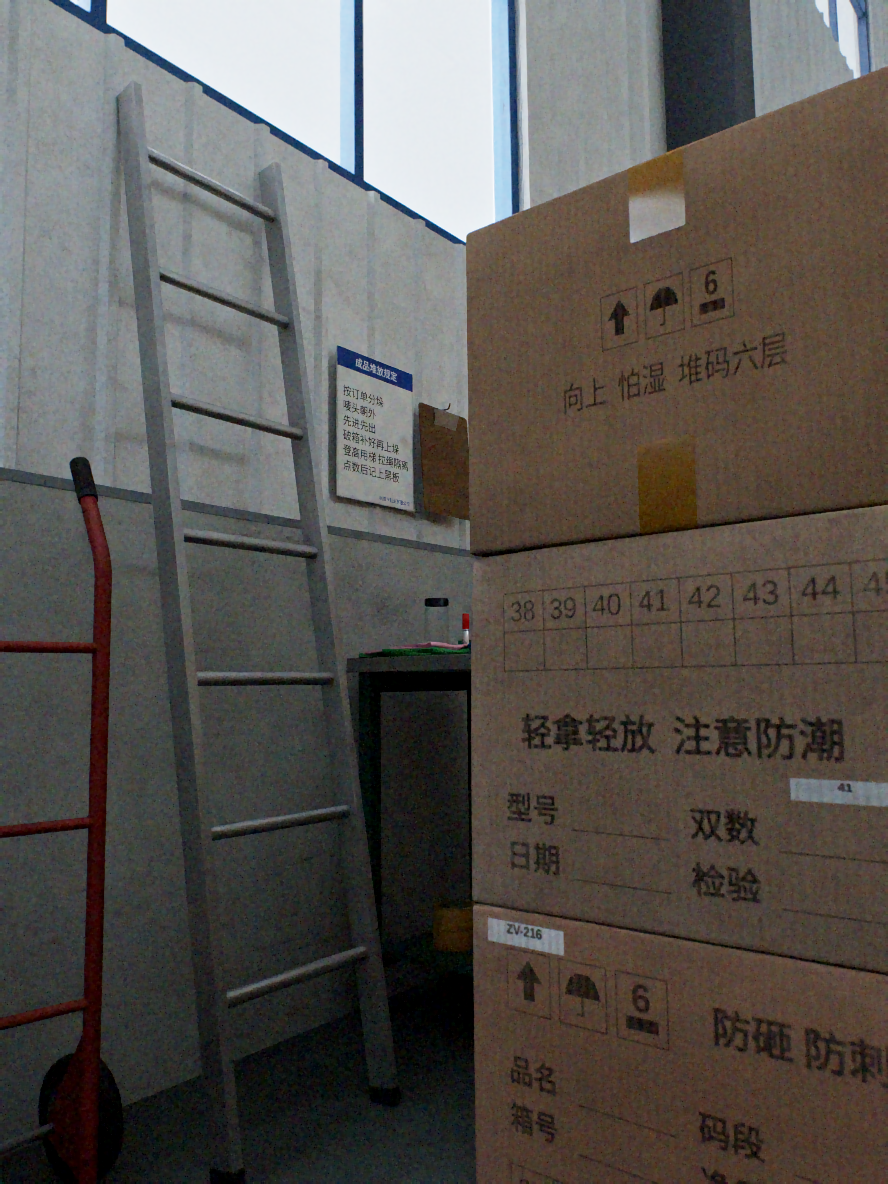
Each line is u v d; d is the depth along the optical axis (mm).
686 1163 656
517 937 761
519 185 3207
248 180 2199
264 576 2127
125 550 1846
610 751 722
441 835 2564
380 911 2180
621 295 742
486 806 795
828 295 638
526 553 787
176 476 1703
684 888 676
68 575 1746
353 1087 1827
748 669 655
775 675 643
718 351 687
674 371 708
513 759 780
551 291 786
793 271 655
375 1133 1638
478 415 826
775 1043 623
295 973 1655
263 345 2175
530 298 799
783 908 630
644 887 696
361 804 1863
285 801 2128
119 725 1808
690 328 702
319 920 2184
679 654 690
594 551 742
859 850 601
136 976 1798
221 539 1772
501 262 822
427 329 2709
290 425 2059
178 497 1695
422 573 2581
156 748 1869
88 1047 1406
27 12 1763
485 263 834
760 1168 623
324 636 1941
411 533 2584
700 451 690
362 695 2220
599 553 739
